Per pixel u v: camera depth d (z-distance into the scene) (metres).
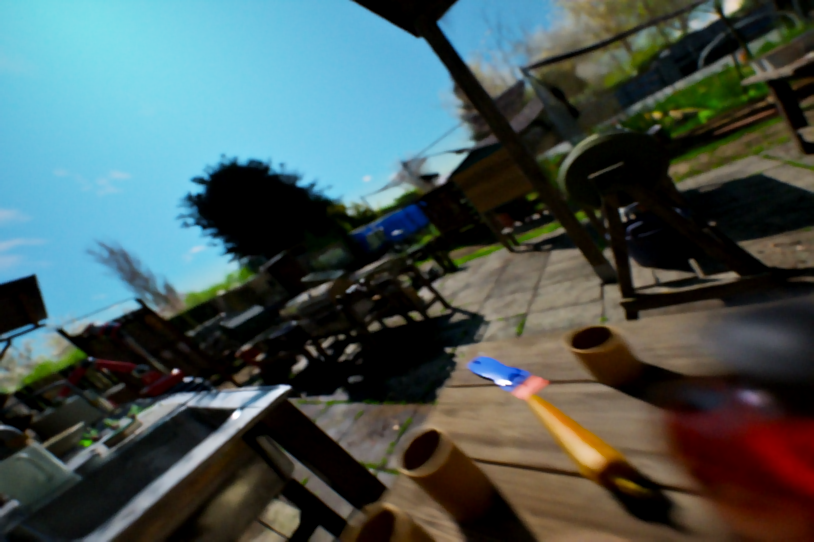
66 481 0.803
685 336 0.314
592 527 0.205
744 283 0.966
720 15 8.348
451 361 1.977
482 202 3.447
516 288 2.567
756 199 1.935
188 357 4.032
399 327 2.714
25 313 2.865
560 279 2.295
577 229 1.788
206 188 18.186
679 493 0.200
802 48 1.734
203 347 6.130
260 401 0.593
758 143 2.883
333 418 2.069
